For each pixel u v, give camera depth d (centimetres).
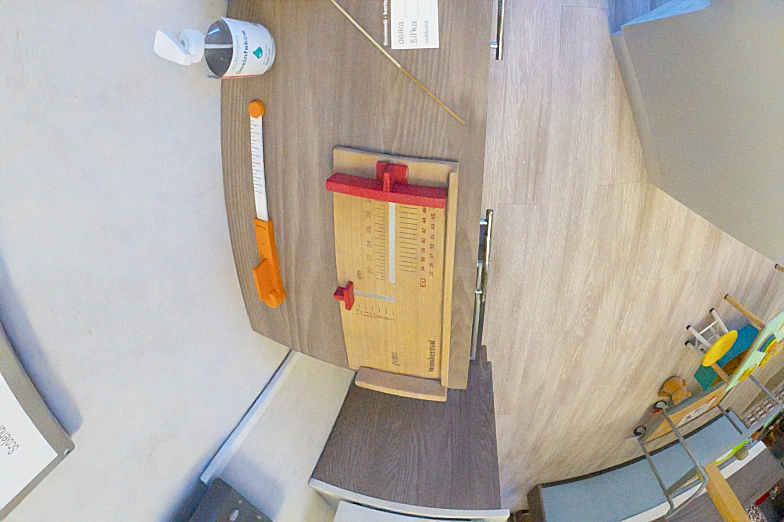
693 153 72.5
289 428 21.4
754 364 41.4
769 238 39.7
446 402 62.0
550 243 102.0
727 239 98.4
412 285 32.7
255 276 28.8
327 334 31.9
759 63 44.4
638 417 76.8
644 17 99.9
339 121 36.9
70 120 10.2
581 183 105.2
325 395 44.8
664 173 91.9
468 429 48.9
